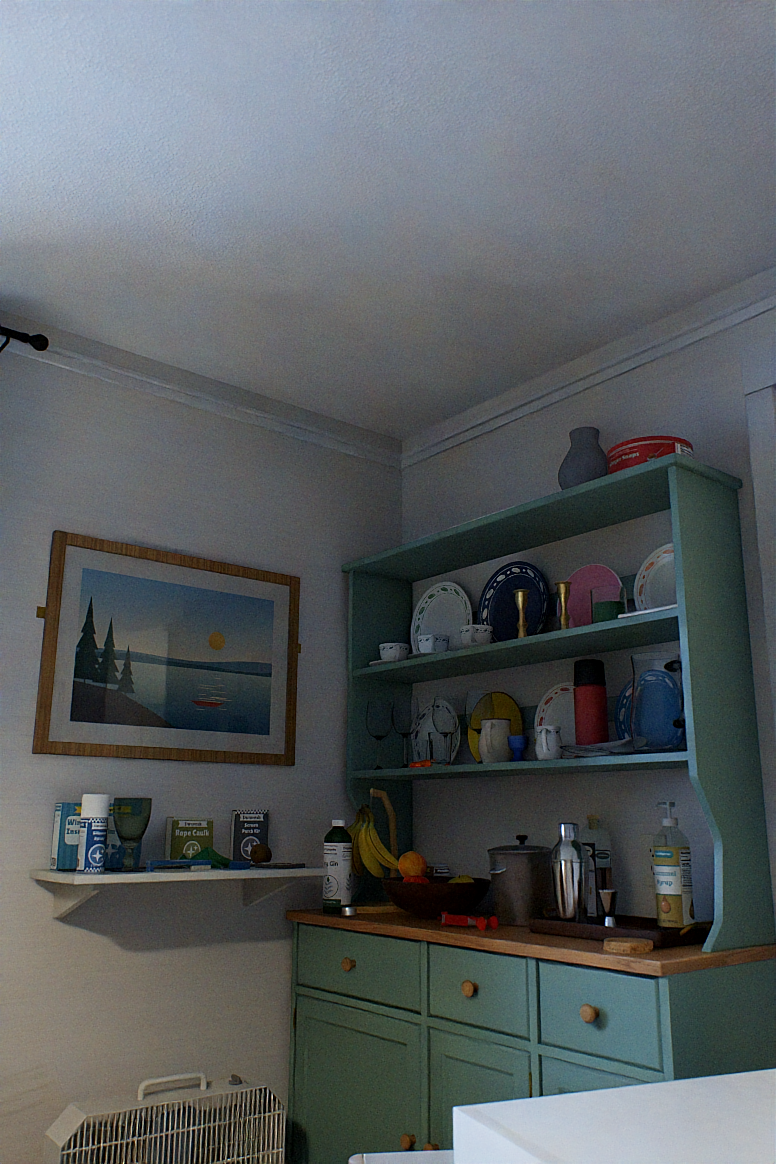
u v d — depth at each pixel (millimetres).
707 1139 1135
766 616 2005
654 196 1908
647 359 2371
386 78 1609
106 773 2303
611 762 1996
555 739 2196
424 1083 2054
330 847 2466
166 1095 2114
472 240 2056
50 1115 2084
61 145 1774
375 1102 2175
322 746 2717
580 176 1850
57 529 2337
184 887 2376
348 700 2747
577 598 2414
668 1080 1608
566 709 2386
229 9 1474
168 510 2541
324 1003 2368
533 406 2662
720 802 1861
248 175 1853
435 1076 2033
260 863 2318
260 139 1755
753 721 1991
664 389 2331
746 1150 1098
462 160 1808
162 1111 2156
